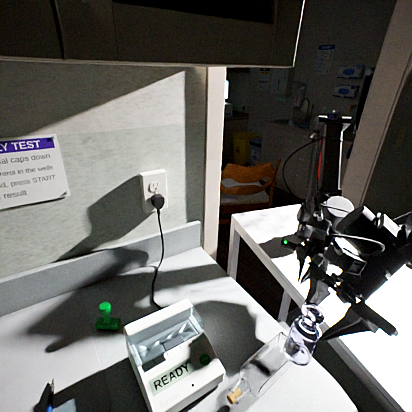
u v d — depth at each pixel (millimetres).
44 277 691
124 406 501
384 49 1263
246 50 386
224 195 2549
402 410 477
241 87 4376
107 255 764
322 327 645
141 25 303
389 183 1636
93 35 283
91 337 621
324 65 3117
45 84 546
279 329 655
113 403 505
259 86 4038
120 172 706
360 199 1519
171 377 494
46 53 269
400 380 517
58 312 682
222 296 746
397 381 515
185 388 488
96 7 276
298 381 547
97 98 606
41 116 564
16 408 496
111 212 738
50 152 597
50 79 547
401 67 1224
